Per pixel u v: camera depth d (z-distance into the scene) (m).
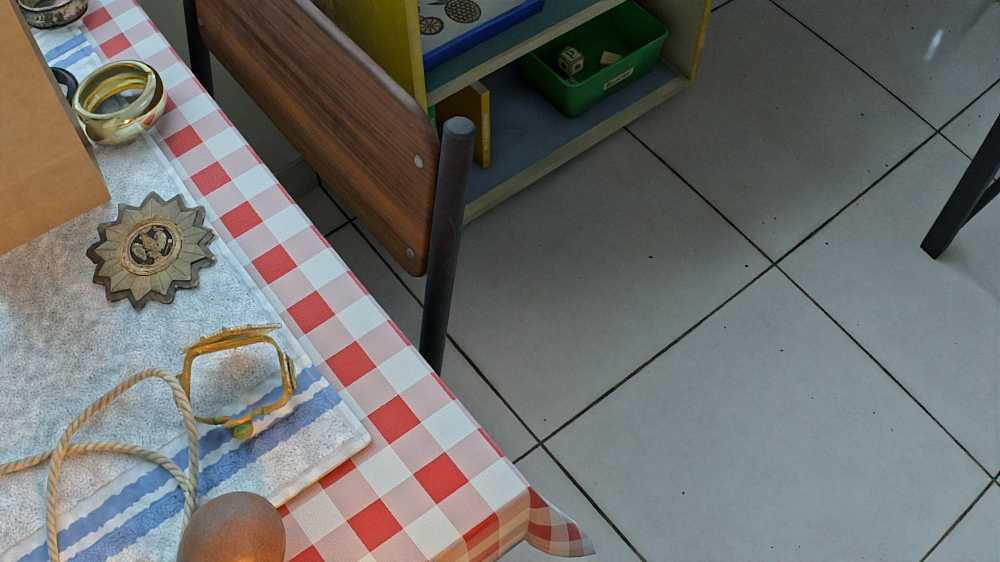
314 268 0.640
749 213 1.596
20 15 0.544
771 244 1.561
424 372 0.597
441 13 1.279
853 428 1.376
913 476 1.331
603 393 1.413
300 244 0.650
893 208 1.606
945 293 1.508
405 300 1.501
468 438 0.573
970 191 1.387
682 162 1.657
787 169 1.651
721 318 1.483
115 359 0.596
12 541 0.525
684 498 1.321
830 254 1.551
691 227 1.580
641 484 1.333
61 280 0.629
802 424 1.382
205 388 0.585
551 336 1.466
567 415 1.393
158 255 0.635
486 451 0.568
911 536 1.280
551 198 1.611
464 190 0.630
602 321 1.480
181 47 1.215
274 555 0.491
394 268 1.534
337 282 0.634
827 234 1.573
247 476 0.553
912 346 1.453
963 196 1.406
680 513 1.309
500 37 1.283
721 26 1.856
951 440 1.361
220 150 0.698
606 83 1.569
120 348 0.600
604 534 1.293
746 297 1.504
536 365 1.438
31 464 0.549
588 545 0.651
